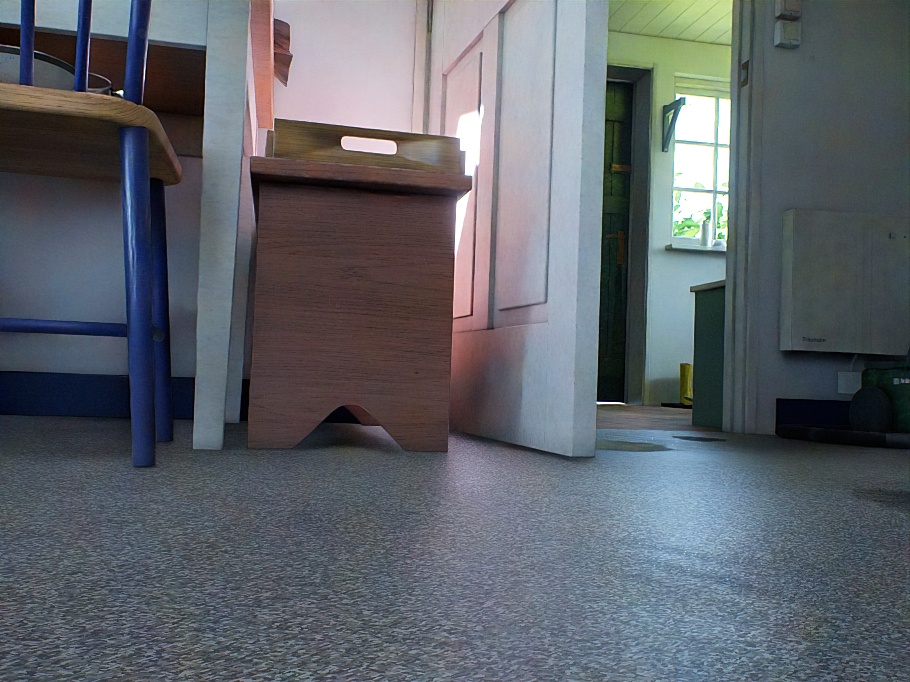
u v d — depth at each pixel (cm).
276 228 137.4
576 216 135.2
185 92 186.2
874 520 84.1
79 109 105.1
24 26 104.3
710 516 82.3
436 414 141.3
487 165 176.5
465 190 139.5
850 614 48.1
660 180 516.5
